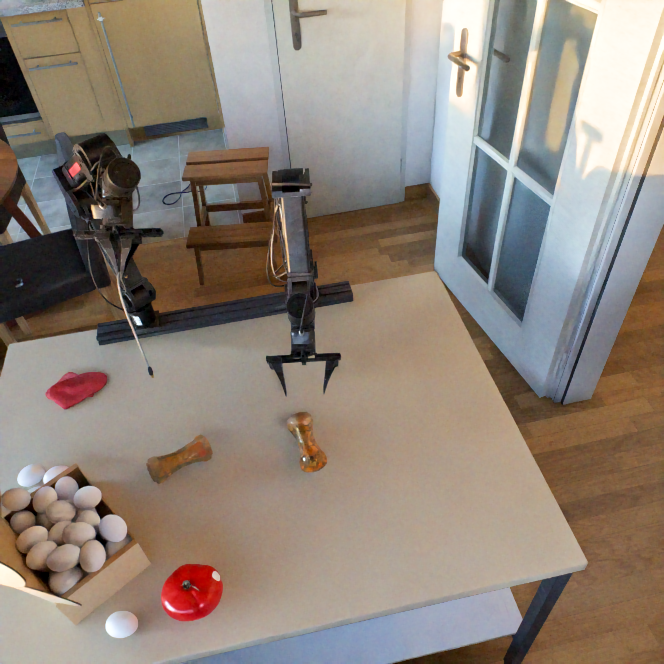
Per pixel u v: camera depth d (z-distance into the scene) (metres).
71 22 3.367
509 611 1.523
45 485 1.193
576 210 1.760
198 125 4.013
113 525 1.086
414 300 1.658
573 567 1.114
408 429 1.351
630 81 1.437
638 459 2.070
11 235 3.274
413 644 1.480
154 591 1.121
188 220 3.282
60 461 1.342
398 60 2.728
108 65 3.573
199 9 3.462
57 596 0.924
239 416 1.404
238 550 1.170
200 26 3.522
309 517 1.211
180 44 3.567
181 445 1.354
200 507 1.241
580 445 2.123
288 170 1.350
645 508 1.941
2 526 1.108
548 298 2.027
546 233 1.925
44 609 1.109
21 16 3.296
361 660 1.461
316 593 1.102
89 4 3.340
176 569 1.094
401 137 3.022
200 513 1.231
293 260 1.355
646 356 2.401
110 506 1.254
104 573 1.069
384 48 2.676
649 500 1.960
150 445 1.359
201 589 1.056
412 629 1.505
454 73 2.165
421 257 2.936
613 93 1.498
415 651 1.468
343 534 1.181
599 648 1.656
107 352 1.579
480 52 1.972
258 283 2.864
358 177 3.112
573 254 1.833
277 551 1.164
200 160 2.730
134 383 1.496
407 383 1.447
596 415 2.211
